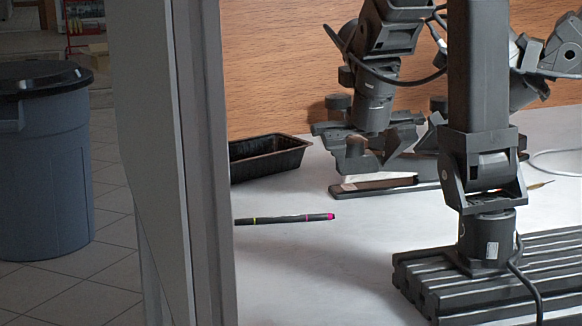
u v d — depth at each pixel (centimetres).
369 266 98.4
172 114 67.1
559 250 91.6
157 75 74.3
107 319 264.0
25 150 296.9
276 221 112.9
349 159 121.4
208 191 70.7
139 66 90.7
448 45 85.0
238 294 92.3
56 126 299.3
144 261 152.1
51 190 305.6
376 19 100.6
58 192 308.2
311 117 159.6
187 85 66.6
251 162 130.4
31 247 309.7
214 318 74.3
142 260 151.9
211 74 67.0
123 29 106.8
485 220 84.1
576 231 96.6
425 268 87.8
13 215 304.9
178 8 64.7
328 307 88.4
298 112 158.5
